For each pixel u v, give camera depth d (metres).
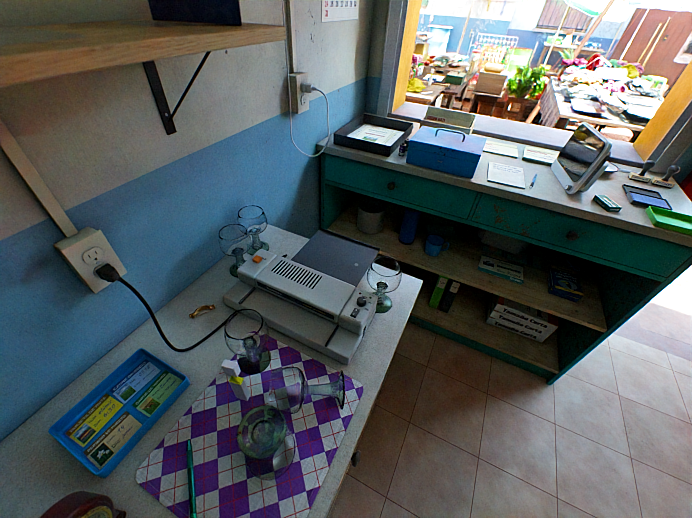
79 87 0.476
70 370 0.618
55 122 0.464
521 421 1.316
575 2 4.720
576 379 1.473
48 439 0.545
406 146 1.185
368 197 1.804
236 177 0.875
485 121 1.474
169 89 0.610
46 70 0.254
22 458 0.520
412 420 1.304
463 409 1.347
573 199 0.961
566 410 1.358
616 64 3.077
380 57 1.380
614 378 1.483
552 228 1.005
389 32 1.233
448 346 1.589
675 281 2.042
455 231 1.579
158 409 0.567
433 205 1.159
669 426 1.316
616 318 1.108
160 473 0.513
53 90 0.449
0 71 0.230
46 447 0.535
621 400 1.400
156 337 0.716
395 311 0.804
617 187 1.040
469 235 1.557
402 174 1.141
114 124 0.541
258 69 0.811
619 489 1.135
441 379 1.450
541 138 1.326
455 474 1.159
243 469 0.523
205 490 0.499
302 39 0.931
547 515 1.071
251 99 0.825
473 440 1.253
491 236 1.441
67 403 0.594
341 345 0.673
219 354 0.690
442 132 1.121
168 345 0.651
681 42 6.114
